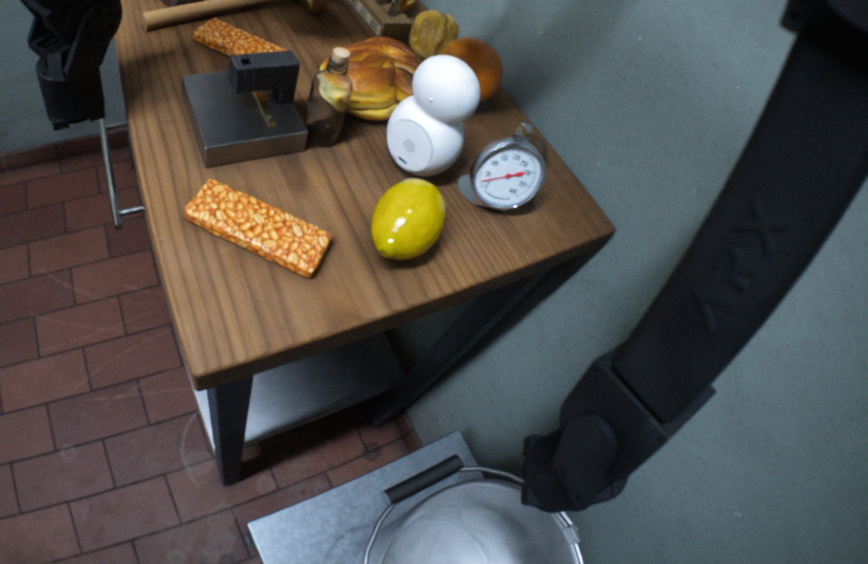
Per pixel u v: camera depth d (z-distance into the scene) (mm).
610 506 610
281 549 597
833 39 125
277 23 599
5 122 1226
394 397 1032
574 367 645
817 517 327
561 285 642
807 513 339
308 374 994
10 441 925
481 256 444
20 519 832
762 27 330
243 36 539
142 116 445
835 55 126
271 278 377
